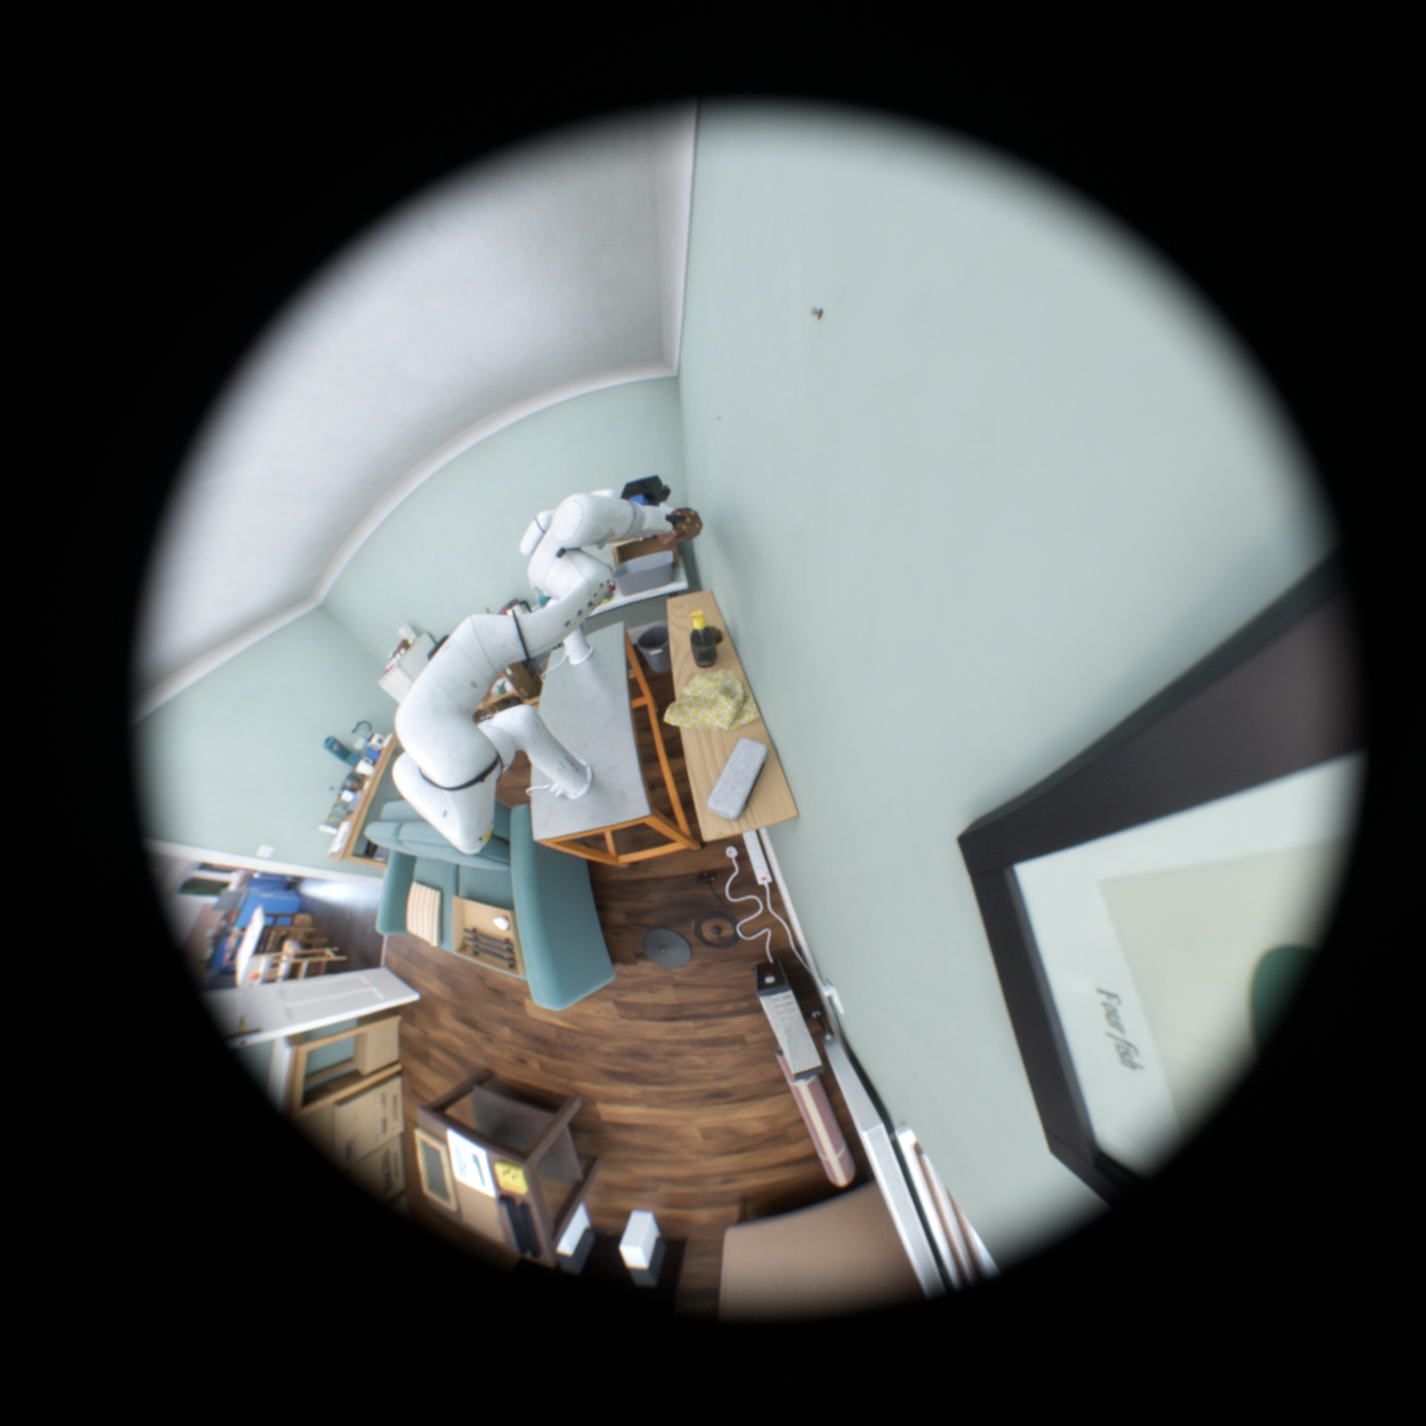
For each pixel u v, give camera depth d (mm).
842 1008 319
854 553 148
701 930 875
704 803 474
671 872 1071
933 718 122
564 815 534
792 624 300
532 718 390
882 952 172
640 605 1907
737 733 571
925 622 111
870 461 84
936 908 107
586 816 542
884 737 177
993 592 60
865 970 210
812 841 413
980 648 78
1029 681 54
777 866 971
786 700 398
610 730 710
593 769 629
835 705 247
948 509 61
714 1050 345
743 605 517
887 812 183
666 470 1067
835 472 117
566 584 216
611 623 1931
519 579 1203
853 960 258
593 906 765
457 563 718
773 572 307
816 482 143
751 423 172
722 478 383
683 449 905
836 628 208
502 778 1286
